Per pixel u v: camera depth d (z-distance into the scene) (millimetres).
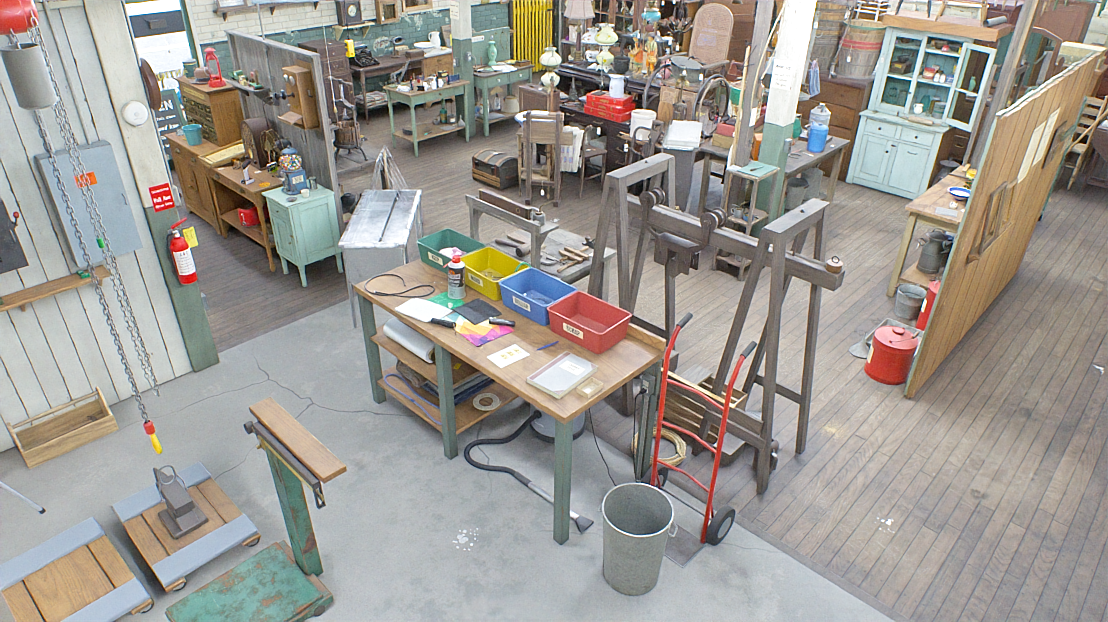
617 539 3209
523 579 3471
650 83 6900
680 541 3672
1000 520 3811
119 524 3717
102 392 4464
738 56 10623
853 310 5671
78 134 3843
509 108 9561
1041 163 5080
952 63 7263
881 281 6086
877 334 4819
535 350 3636
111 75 3827
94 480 3984
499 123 9787
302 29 9067
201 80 6382
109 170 3926
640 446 3911
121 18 3760
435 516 3806
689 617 3300
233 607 3195
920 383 4719
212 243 6556
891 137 7539
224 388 4719
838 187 7931
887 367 4782
